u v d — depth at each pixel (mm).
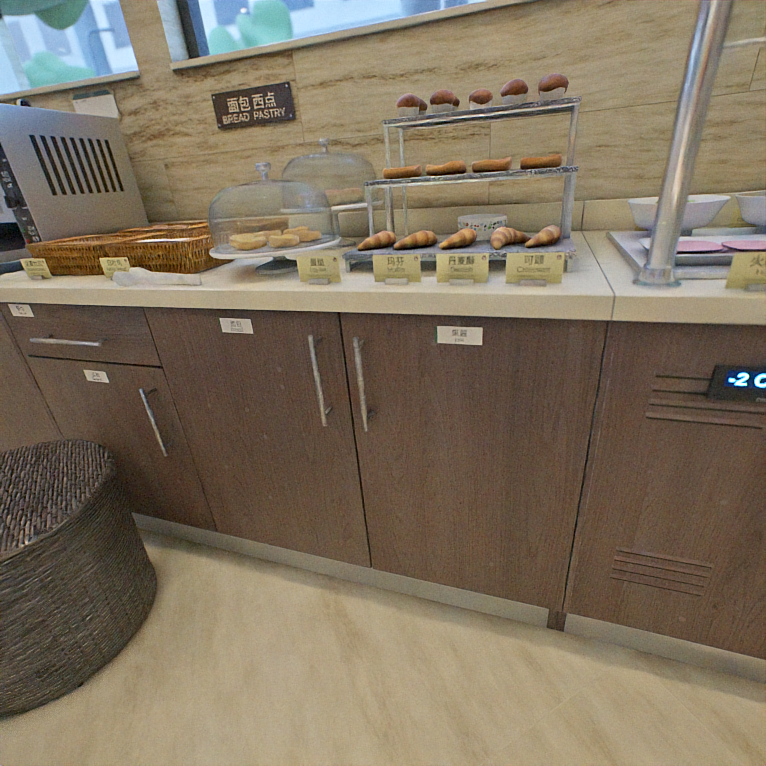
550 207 1223
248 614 1183
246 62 1332
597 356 697
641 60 1046
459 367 783
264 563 1340
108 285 981
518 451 821
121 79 1472
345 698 974
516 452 823
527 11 1072
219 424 1055
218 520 1237
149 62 1429
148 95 1480
